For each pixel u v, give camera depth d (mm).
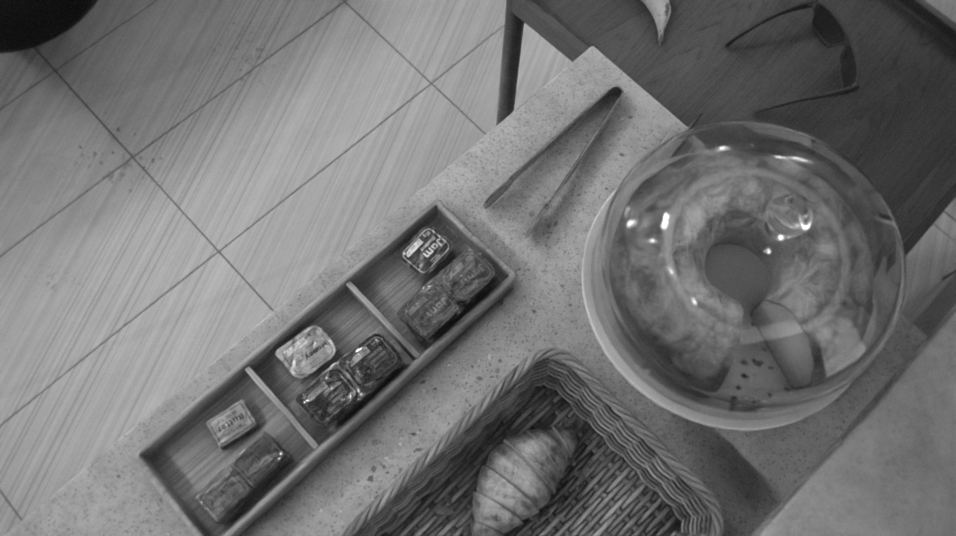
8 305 1780
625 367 784
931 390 782
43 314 1775
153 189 1877
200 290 1799
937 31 1205
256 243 1838
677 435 863
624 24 1201
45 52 1993
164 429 824
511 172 962
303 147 1920
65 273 1806
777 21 1208
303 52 2006
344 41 2018
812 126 1150
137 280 1804
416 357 857
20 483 1656
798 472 853
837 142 1143
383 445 854
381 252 893
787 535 736
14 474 1662
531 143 975
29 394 1717
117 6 2040
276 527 825
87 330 1765
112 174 1886
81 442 1686
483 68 2001
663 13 1185
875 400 790
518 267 922
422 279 909
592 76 1007
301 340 864
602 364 887
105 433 1693
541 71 2001
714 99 1162
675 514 830
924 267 1850
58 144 1910
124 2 2045
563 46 1184
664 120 989
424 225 929
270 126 1937
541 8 1207
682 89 1166
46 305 1782
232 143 1920
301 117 1946
